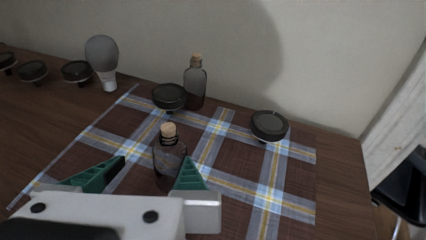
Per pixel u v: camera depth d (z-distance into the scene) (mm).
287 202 278
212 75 436
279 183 299
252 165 317
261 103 439
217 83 444
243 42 372
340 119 402
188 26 386
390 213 1134
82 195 95
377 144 390
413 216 636
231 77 424
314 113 413
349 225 261
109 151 313
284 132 309
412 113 326
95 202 90
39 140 317
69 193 96
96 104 390
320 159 339
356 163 338
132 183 280
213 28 374
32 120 346
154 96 344
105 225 76
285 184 298
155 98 341
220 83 441
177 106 349
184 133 353
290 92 403
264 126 316
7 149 298
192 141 341
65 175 277
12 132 323
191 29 388
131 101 401
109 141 327
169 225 77
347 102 376
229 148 337
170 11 379
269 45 361
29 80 379
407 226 1073
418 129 341
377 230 1057
